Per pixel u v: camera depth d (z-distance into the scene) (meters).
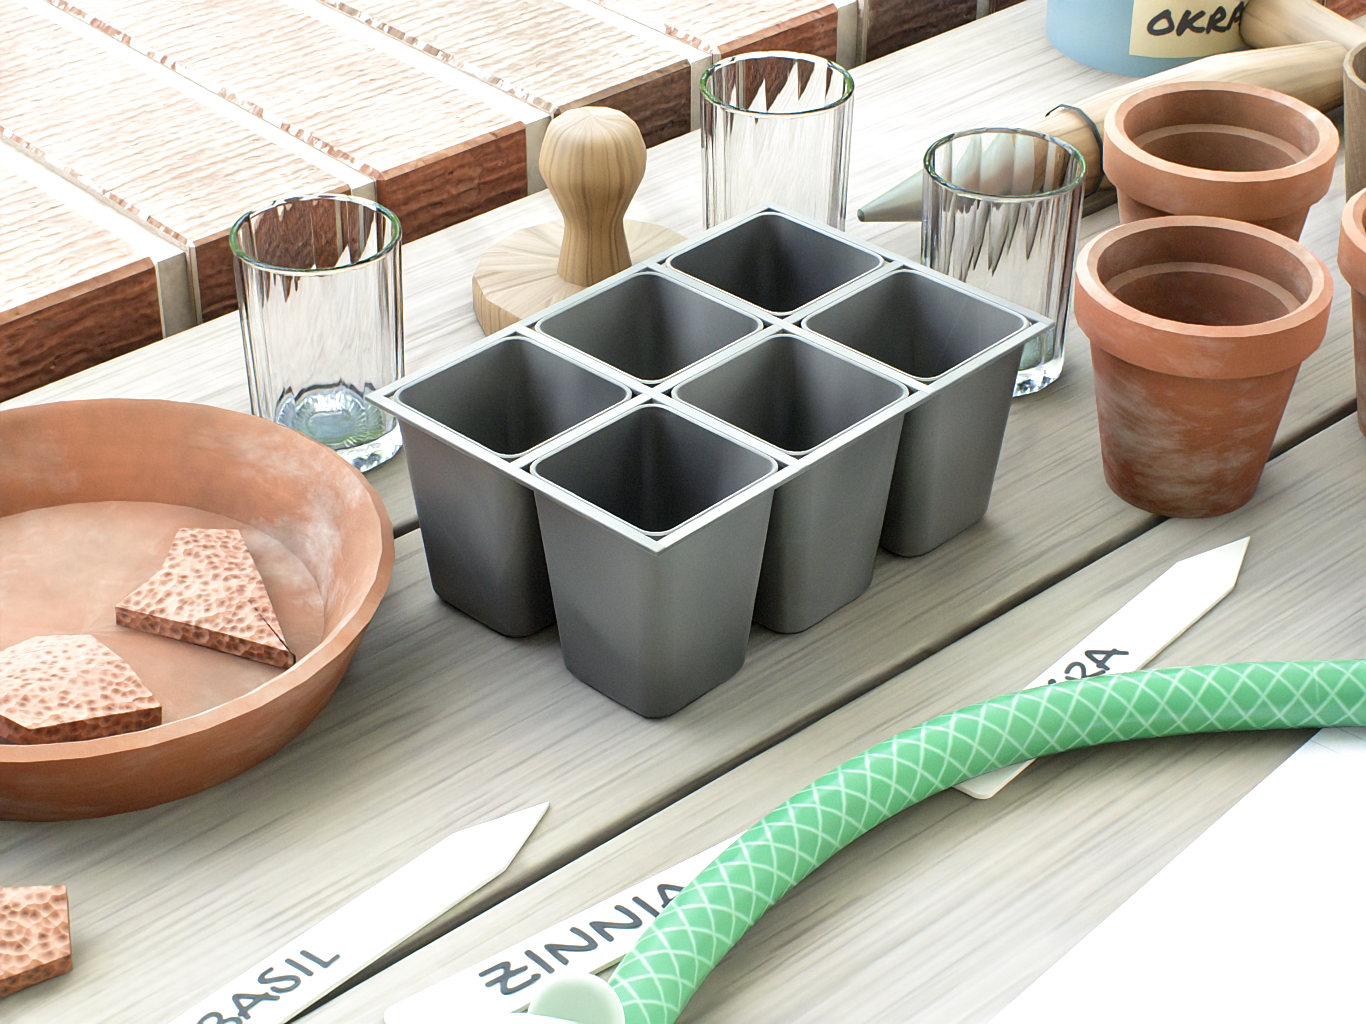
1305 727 0.638
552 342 0.677
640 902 0.589
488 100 0.898
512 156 0.881
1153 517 0.720
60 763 0.592
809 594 0.665
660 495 0.663
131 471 0.711
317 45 0.928
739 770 0.630
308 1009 0.570
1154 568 0.698
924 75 0.947
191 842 0.608
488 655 0.666
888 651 0.668
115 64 0.912
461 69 0.916
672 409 0.651
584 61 0.917
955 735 0.614
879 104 0.927
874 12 0.970
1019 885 0.597
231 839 0.609
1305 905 0.591
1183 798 0.622
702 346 0.704
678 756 0.634
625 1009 0.539
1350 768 0.630
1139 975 0.572
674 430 0.652
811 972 0.574
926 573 0.696
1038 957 0.578
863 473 0.658
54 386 0.772
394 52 0.930
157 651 0.656
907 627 0.677
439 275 0.826
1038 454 0.743
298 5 0.963
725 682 0.658
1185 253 0.728
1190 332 0.676
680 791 0.627
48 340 0.785
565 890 0.595
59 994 0.568
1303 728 0.643
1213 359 0.678
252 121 0.884
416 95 0.895
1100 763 0.632
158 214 0.822
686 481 0.655
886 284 0.707
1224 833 0.610
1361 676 0.634
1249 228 0.721
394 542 0.707
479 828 0.610
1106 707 0.626
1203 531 0.712
